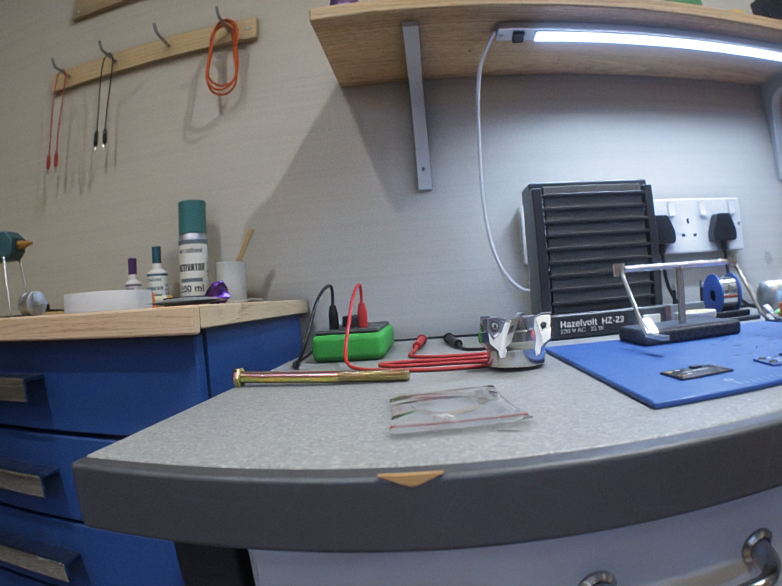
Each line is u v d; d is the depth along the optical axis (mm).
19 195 846
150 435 253
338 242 794
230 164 810
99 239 827
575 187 602
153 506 192
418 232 786
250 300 625
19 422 438
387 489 184
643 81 762
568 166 770
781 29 521
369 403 325
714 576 201
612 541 206
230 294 723
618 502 178
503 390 331
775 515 199
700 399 228
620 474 178
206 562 241
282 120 805
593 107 768
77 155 835
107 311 405
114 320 403
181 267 742
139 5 834
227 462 208
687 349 376
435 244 784
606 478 178
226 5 818
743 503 201
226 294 560
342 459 209
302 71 804
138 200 822
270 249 802
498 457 197
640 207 595
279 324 671
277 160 804
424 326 783
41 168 843
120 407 428
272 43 809
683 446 176
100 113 833
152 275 735
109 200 827
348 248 793
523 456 195
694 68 705
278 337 662
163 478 191
